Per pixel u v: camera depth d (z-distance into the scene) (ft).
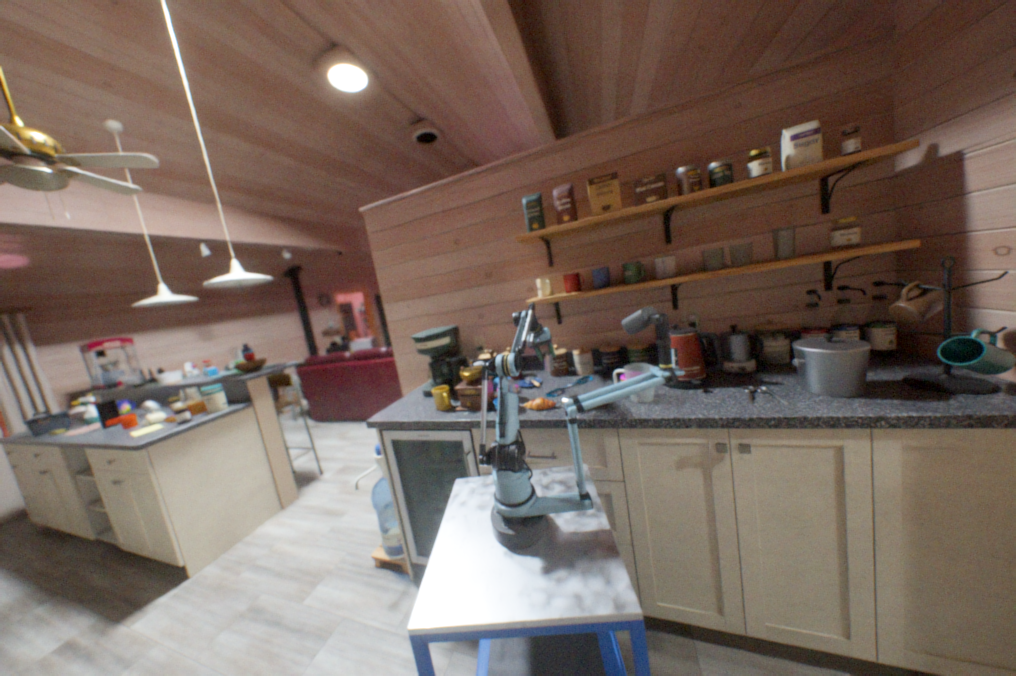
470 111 11.812
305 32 9.473
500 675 2.819
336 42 9.884
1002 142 2.746
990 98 2.777
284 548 6.382
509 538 2.470
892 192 3.766
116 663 4.609
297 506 7.780
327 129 12.596
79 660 4.758
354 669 3.977
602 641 3.210
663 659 3.526
